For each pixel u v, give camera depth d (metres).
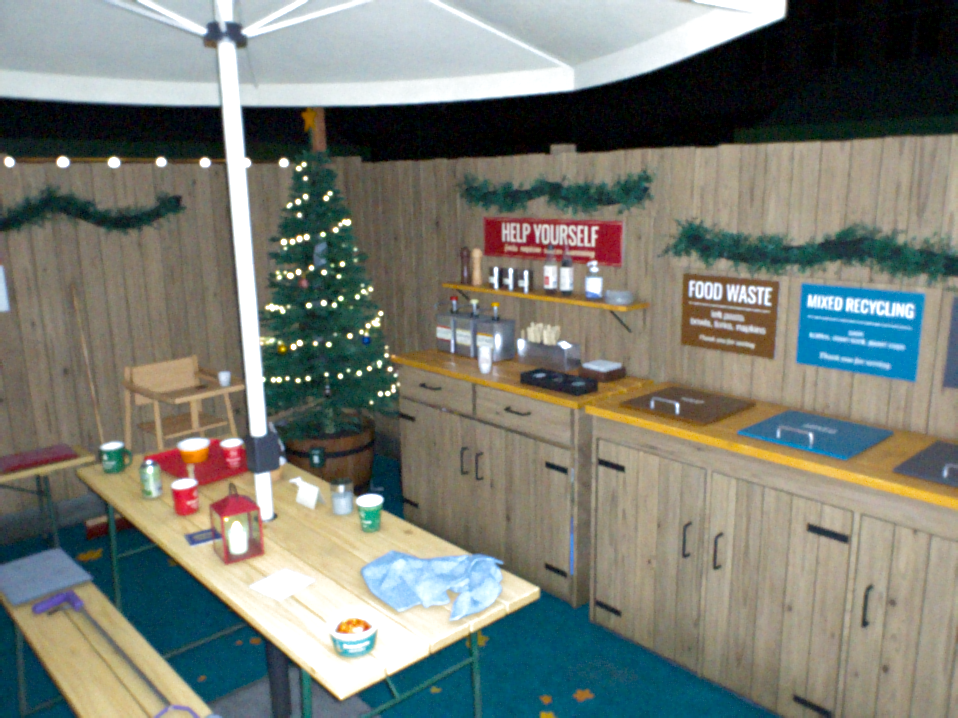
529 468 3.383
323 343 4.300
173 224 4.377
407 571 2.042
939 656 2.235
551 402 3.212
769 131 6.896
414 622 1.870
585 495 3.273
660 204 3.357
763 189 3.008
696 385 3.273
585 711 2.702
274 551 2.243
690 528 2.801
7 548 3.992
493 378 3.512
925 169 2.586
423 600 1.934
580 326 3.691
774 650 2.628
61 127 7.671
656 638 3.000
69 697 2.079
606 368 3.422
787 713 2.630
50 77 2.971
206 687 2.863
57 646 2.307
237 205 2.235
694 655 2.880
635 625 3.069
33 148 7.009
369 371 4.473
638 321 3.439
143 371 4.192
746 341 3.066
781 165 2.939
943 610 2.206
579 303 3.449
